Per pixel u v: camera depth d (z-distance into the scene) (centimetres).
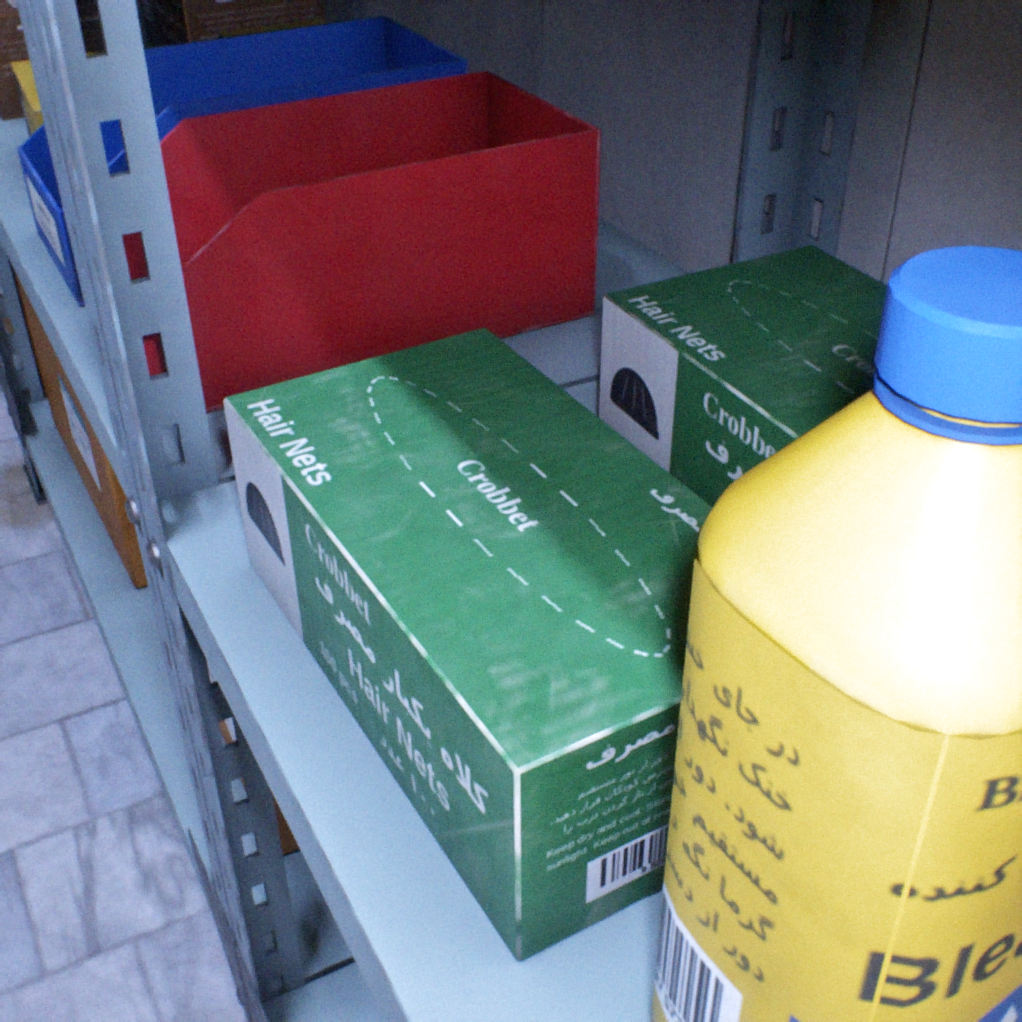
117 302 56.2
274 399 52.7
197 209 78.0
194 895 109.0
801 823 25.8
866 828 24.5
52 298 82.3
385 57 97.1
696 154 83.4
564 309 77.7
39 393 157.2
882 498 23.4
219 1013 99.5
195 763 73.9
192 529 60.4
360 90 82.6
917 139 65.5
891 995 26.9
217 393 69.2
